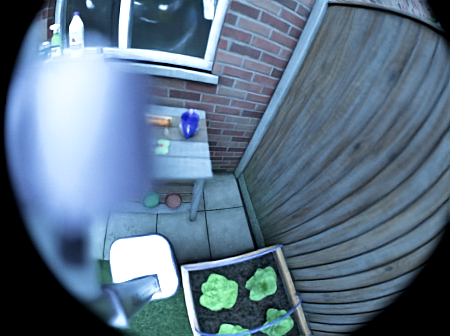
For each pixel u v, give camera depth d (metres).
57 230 0.053
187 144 0.683
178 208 0.953
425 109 0.221
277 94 0.982
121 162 0.057
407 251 0.172
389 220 0.289
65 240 0.058
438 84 0.159
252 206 1.238
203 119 0.893
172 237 0.933
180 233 0.980
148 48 1.698
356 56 0.467
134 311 0.144
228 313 0.399
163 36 1.653
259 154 1.227
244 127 1.208
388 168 0.342
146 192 0.070
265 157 1.132
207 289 0.470
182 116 0.673
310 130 0.729
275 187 0.969
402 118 0.304
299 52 0.774
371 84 0.421
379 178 0.369
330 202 0.559
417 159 0.245
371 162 0.411
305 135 0.760
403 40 0.253
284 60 0.865
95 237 0.650
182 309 0.517
